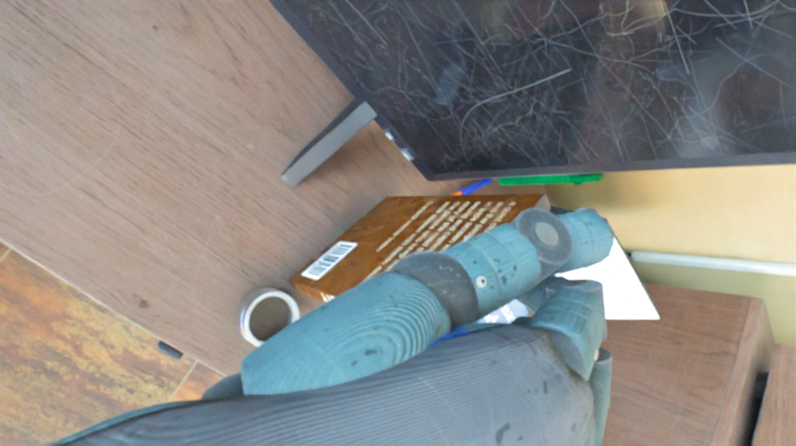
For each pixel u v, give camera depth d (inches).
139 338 32.66
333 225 16.76
